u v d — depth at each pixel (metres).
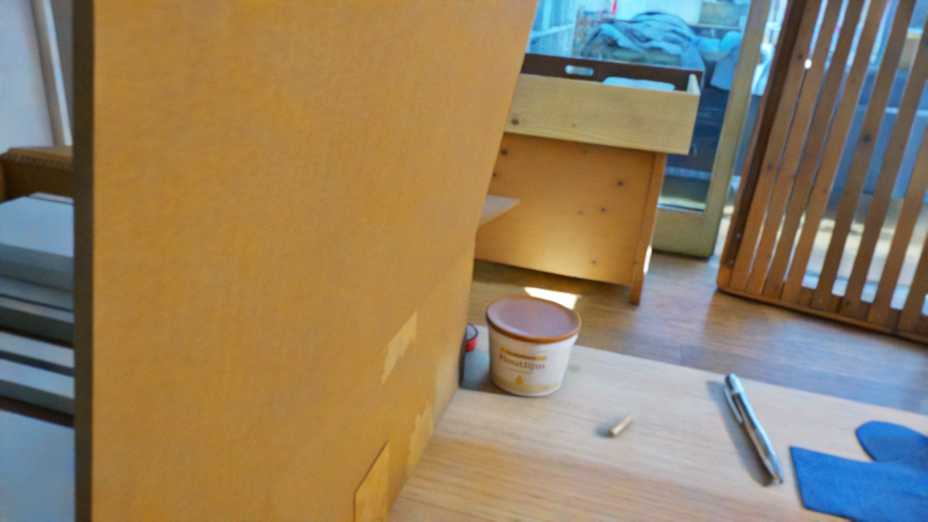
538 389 0.555
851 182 2.400
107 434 0.147
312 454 0.297
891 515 0.457
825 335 2.371
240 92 0.152
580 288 2.592
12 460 0.314
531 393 0.556
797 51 2.440
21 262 0.472
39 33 1.700
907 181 3.555
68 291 0.470
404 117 0.266
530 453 0.493
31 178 0.634
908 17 2.281
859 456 0.519
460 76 0.325
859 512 0.458
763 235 2.546
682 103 2.100
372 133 0.238
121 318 0.138
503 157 2.437
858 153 2.383
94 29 0.107
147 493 0.172
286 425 0.255
